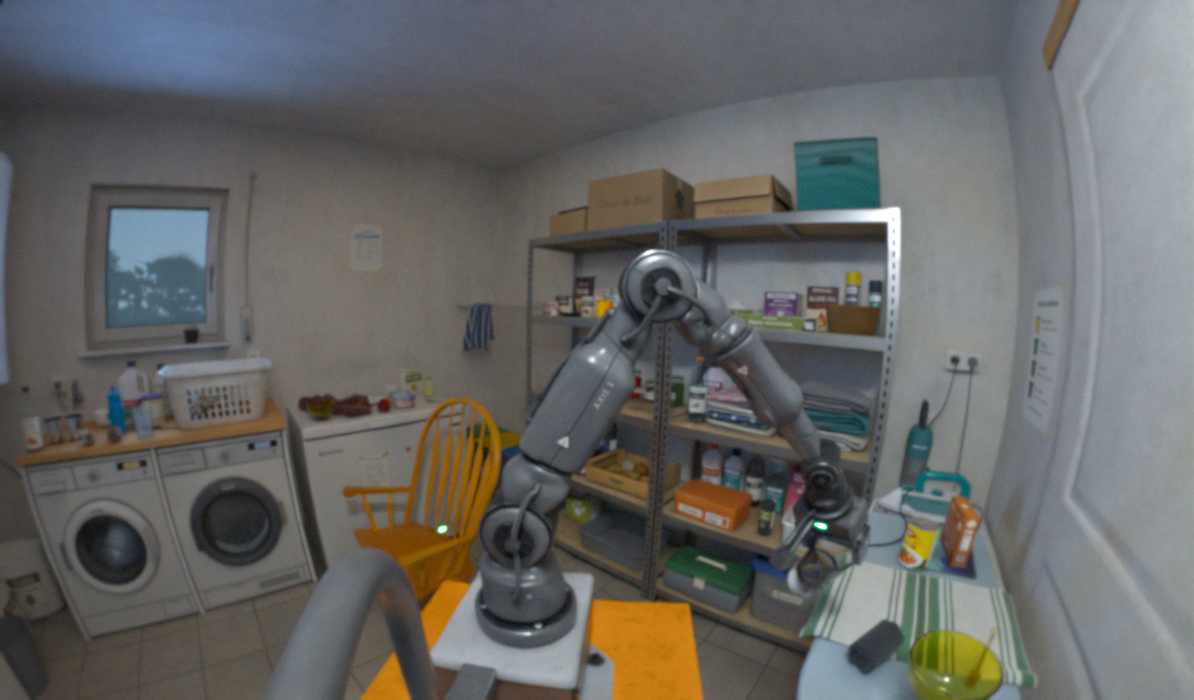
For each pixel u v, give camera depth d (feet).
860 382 5.109
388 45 4.040
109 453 2.947
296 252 6.398
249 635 3.835
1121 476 1.116
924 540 2.268
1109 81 0.996
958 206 4.018
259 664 3.428
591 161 7.849
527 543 1.310
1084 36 1.072
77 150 2.807
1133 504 0.961
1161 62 0.548
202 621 3.699
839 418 4.485
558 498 1.344
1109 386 1.366
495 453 4.660
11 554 1.815
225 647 3.451
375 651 4.301
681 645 1.960
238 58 3.378
